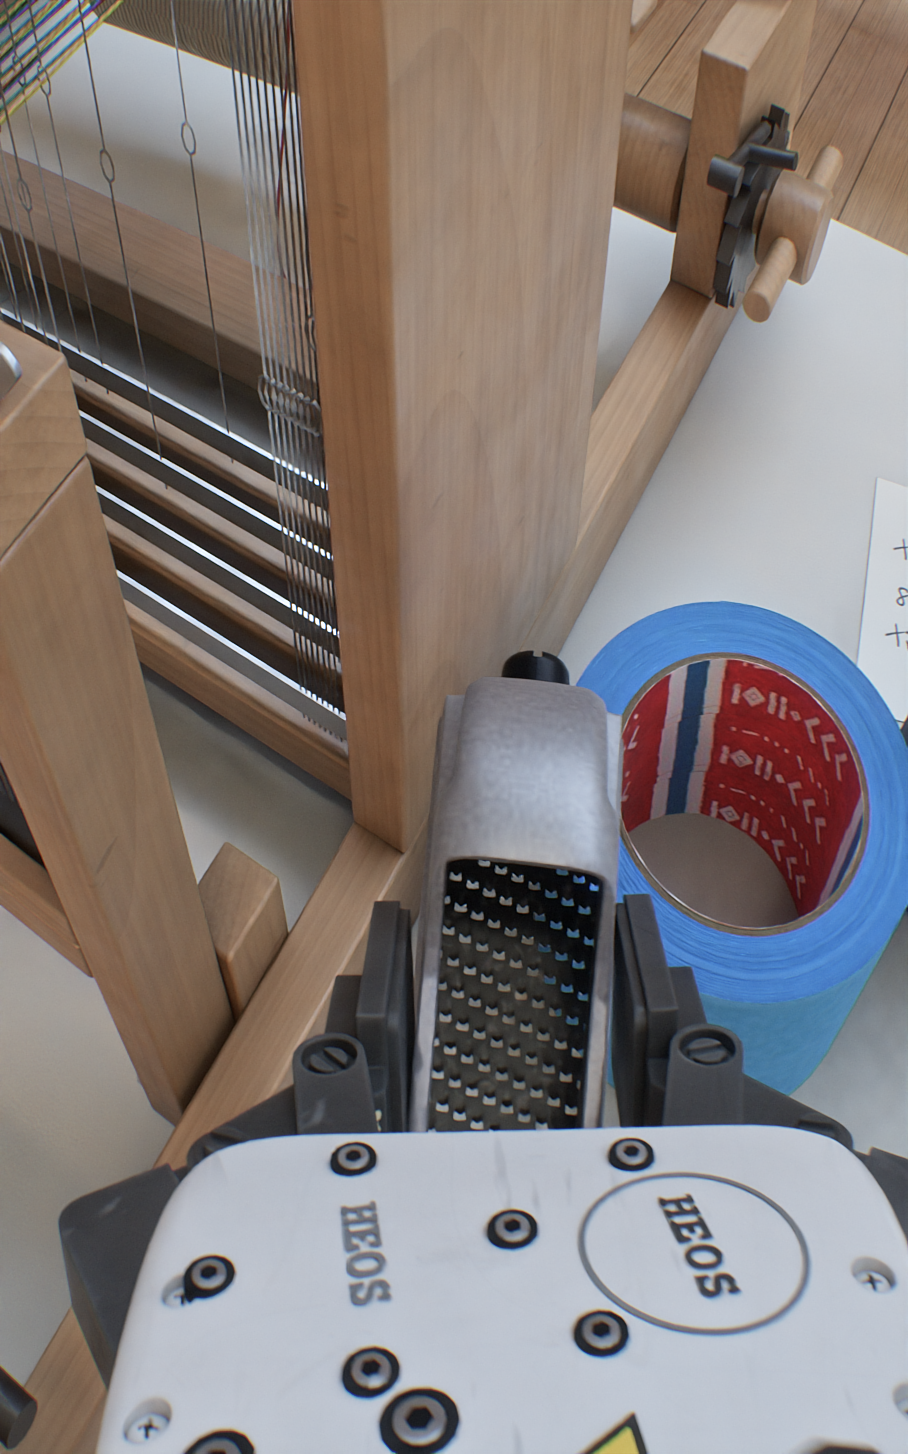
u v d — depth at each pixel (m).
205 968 0.325
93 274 0.545
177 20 0.566
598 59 0.289
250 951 0.342
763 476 0.521
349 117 0.212
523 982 0.259
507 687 0.232
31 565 0.200
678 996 0.216
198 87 0.669
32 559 0.200
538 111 0.267
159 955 0.296
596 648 0.476
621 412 0.469
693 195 0.476
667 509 0.511
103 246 0.552
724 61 0.433
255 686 0.423
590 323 0.358
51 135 0.650
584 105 0.291
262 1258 0.141
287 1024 0.349
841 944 0.332
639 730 0.387
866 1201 0.146
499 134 0.253
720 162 0.423
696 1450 0.111
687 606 0.390
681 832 0.436
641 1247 0.138
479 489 0.320
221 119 0.653
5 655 0.203
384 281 0.232
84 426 0.471
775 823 0.419
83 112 0.660
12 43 0.391
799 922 0.335
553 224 0.301
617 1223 0.142
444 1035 0.255
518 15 0.240
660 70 2.005
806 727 0.382
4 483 0.187
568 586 0.445
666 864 0.430
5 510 0.189
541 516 0.382
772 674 0.379
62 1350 0.303
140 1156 0.379
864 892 0.339
